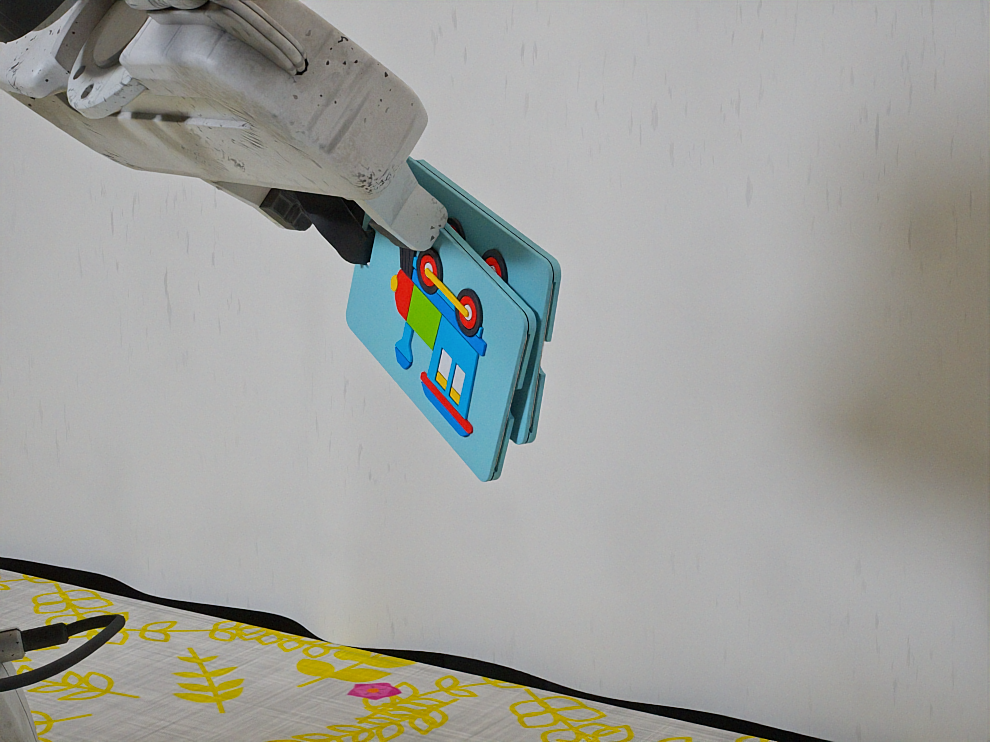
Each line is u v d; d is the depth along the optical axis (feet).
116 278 4.660
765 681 4.033
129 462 4.711
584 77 3.991
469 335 2.605
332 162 2.383
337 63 2.372
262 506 4.577
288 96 2.352
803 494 3.928
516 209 4.138
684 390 4.006
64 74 2.661
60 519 4.873
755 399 3.949
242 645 4.432
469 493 4.303
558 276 2.512
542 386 2.569
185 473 4.625
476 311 2.588
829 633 3.946
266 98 2.344
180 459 4.622
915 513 3.812
